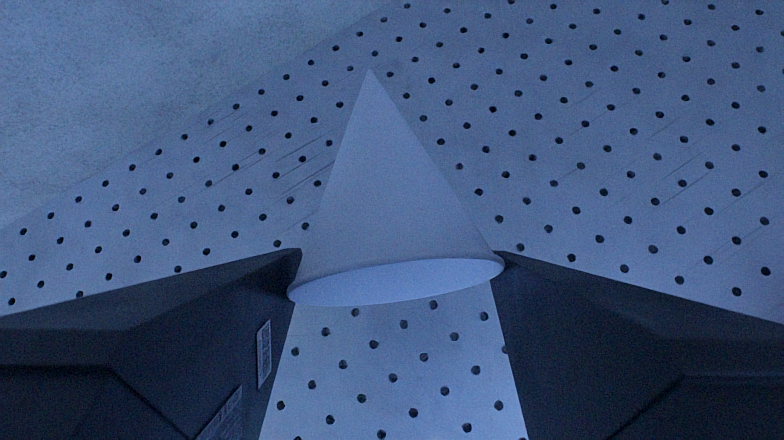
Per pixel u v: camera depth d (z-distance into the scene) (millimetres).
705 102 273
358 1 499
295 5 451
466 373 239
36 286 280
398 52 307
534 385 94
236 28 433
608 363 61
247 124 301
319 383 245
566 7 305
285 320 120
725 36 286
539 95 286
